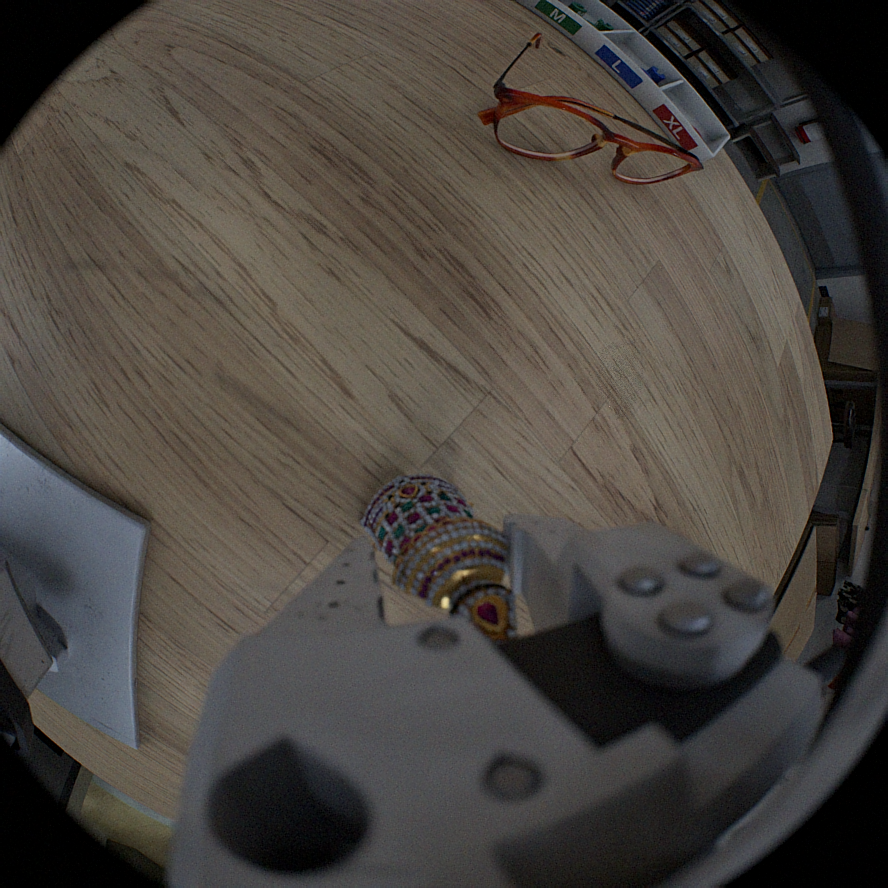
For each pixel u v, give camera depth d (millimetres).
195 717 132
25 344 92
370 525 138
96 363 109
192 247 117
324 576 72
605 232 171
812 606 368
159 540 125
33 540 94
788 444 259
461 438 158
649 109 173
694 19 891
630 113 173
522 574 98
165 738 126
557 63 153
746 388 222
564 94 157
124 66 73
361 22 116
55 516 99
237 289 126
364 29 118
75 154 81
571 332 169
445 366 153
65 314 100
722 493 221
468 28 134
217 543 133
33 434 99
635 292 180
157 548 125
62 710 99
